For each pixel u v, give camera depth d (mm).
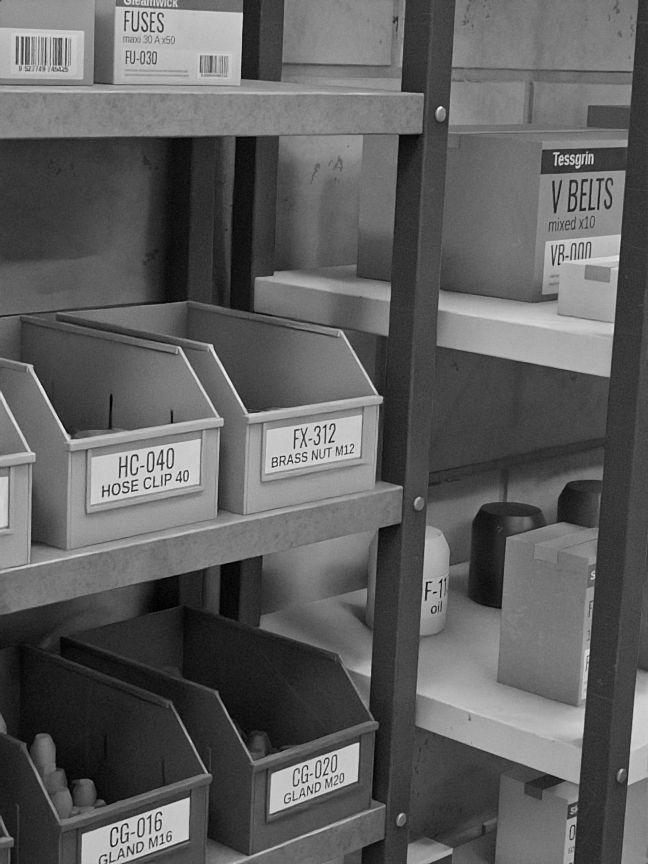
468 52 2046
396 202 1570
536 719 1650
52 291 1693
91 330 1536
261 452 1484
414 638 1642
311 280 1782
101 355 1534
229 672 1746
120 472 1388
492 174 1705
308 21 1865
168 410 1489
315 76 1890
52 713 1628
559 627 1685
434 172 1557
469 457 2167
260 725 1727
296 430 1508
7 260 1652
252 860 1546
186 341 1504
